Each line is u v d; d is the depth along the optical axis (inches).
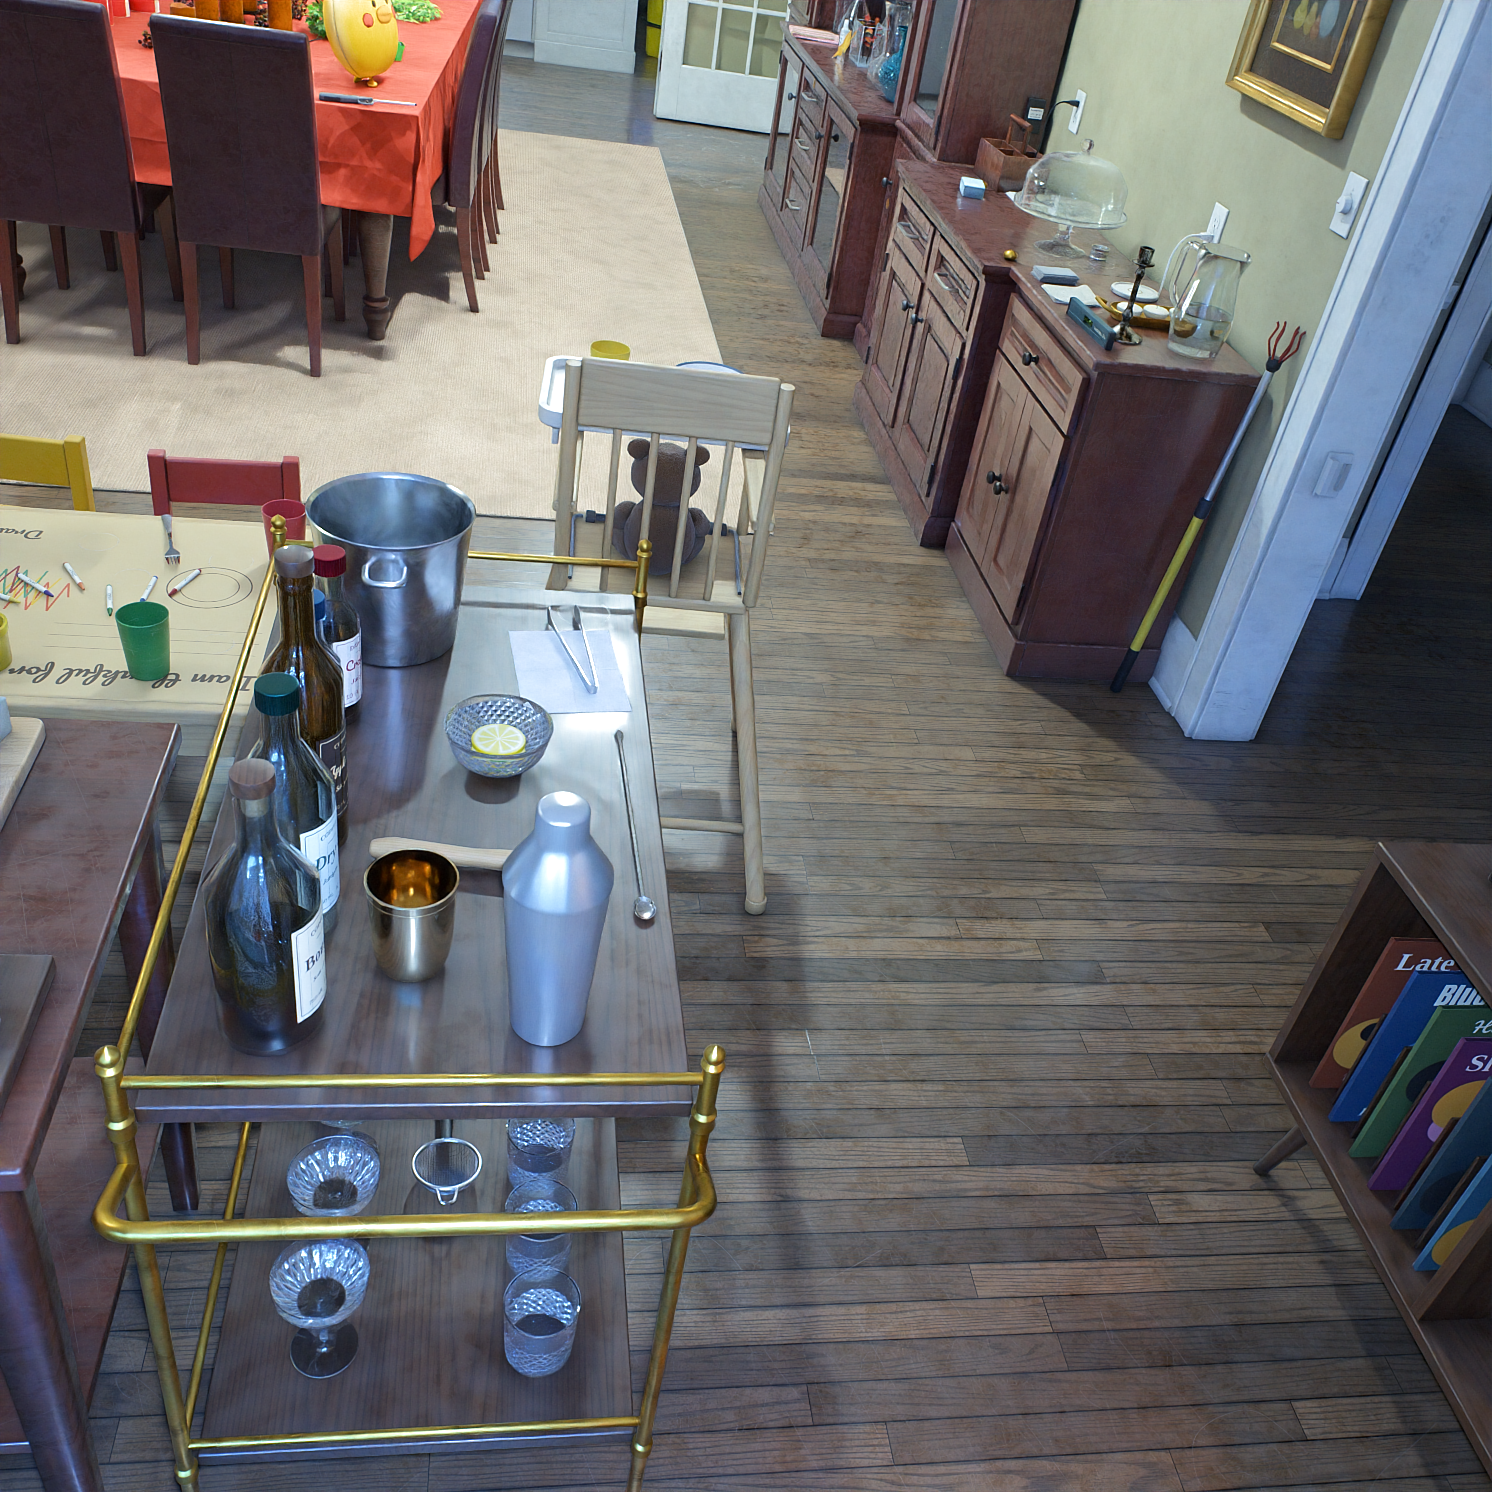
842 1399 72.43
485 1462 67.26
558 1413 57.84
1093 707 132.48
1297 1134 85.06
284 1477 65.40
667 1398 71.15
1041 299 128.75
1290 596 121.87
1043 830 115.36
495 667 64.58
